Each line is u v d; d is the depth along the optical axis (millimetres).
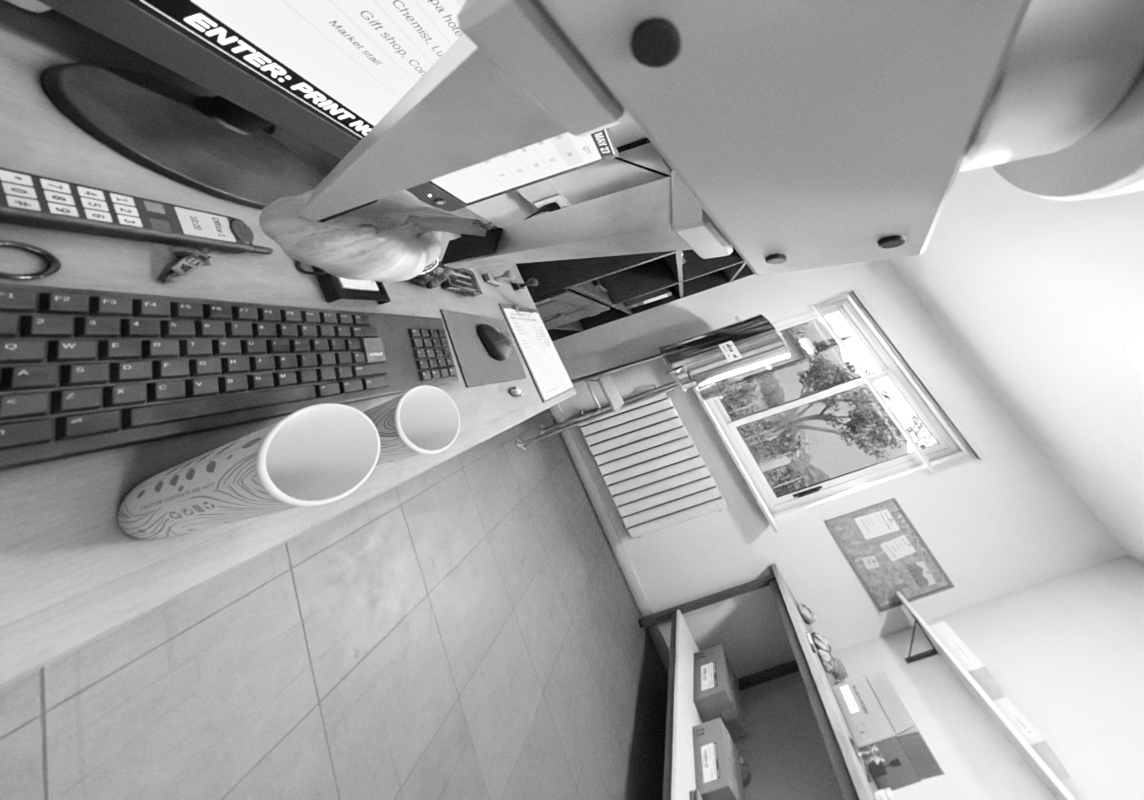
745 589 2064
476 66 60
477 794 928
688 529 2243
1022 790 1305
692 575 2178
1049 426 2040
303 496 247
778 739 1703
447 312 648
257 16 296
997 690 1559
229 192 380
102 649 576
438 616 1076
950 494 2174
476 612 1194
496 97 66
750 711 1864
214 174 372
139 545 218
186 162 352
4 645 169
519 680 1204
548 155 601
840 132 58
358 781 752
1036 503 2125
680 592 2161
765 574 2148
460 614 1141
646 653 1973
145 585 212
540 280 1199
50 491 201
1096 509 2051
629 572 2200
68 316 226
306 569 858
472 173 583
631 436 2309
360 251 132
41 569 187
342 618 870
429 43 361
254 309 325
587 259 1204
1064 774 1266
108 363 233
